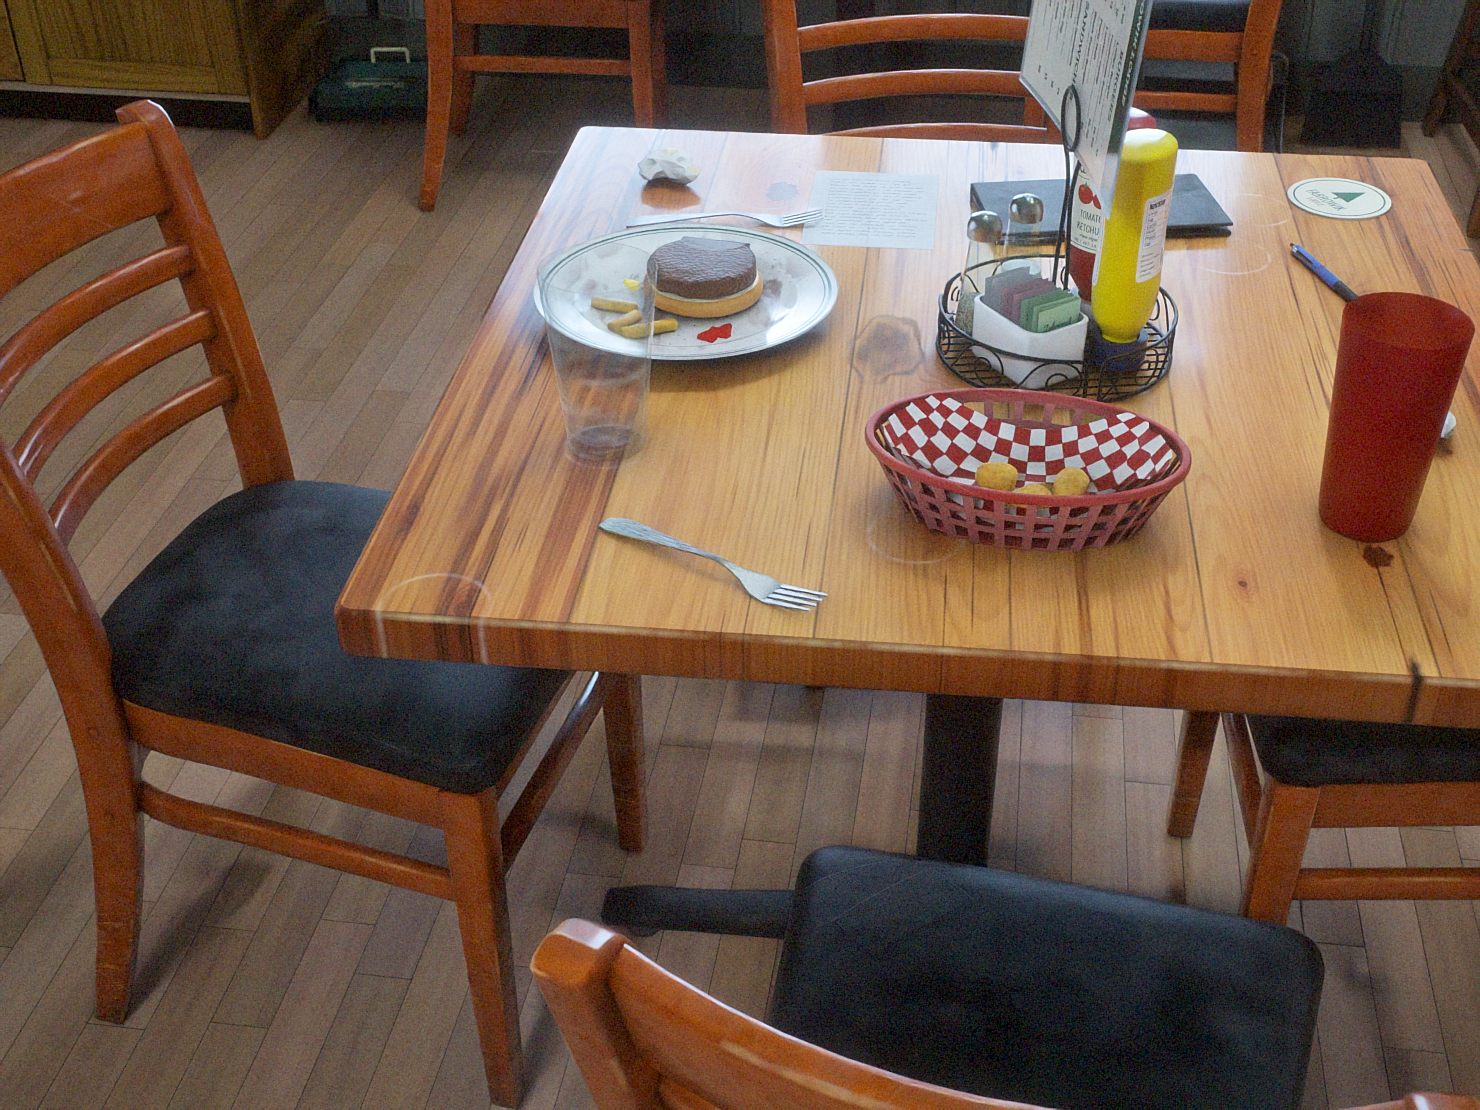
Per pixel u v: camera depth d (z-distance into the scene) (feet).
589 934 2.831
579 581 4.143
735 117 13.225
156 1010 6.318
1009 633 3.981
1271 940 4.490
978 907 4.565
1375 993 6.382
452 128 12.882
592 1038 2.891
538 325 5.178
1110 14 4.378
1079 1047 4.193
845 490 4.460
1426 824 5.314
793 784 7.280
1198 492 4.452
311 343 10.359
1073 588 4.120
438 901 6.748
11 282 5.328
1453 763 5.160
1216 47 10.622
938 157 6.193
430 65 11.324
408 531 4.311
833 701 7.712
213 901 6.749
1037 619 4.023
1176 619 4.023
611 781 6.745
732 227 5.538
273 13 12.841
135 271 5.747
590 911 6.706
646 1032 2.874
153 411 5.860
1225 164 6.143
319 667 5.372
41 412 5.420
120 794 5.679
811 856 4.780
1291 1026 4.282
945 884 4.638
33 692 7.761
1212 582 4.140
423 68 13.549
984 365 4.983
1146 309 4.807
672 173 5.960
